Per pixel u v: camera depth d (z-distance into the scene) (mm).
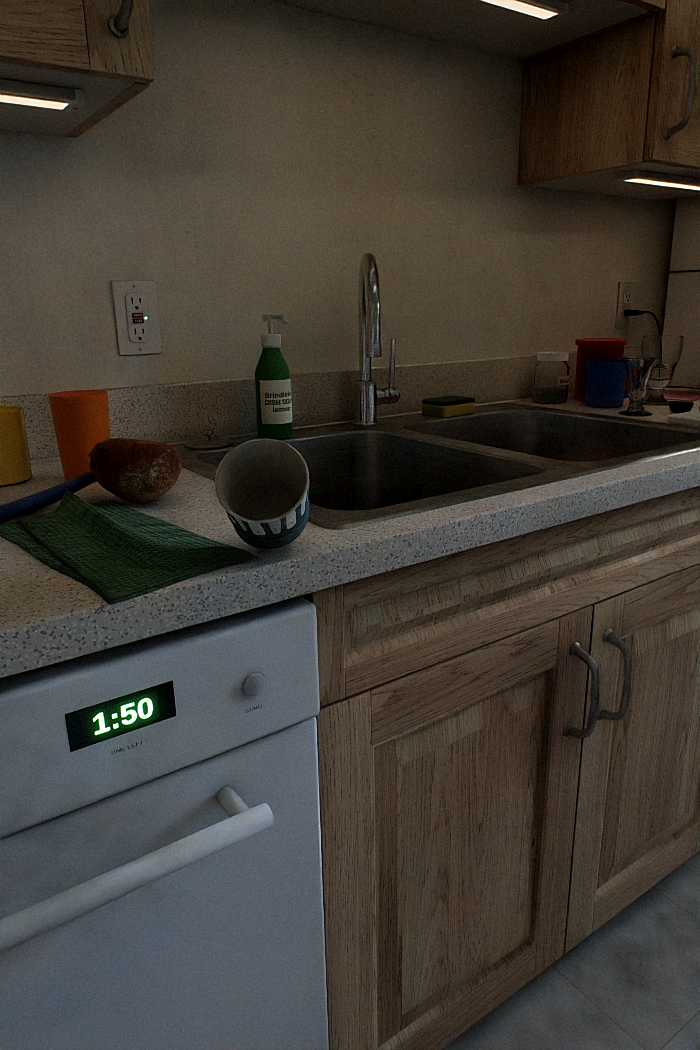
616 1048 1140
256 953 763
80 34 737
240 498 673
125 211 1102
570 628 981
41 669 576
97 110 898
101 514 733
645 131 1290
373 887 870
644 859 1279
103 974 658
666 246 1884
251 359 1279
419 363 1499
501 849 1009
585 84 1367
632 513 1004
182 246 1164
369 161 1324
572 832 1107
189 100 1119
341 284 1349
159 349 1175
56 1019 640
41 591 592
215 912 717
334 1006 877
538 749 1016
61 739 575
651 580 1073
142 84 799
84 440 935
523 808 1017
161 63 1084
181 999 718
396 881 896
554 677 988
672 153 1316
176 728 634
